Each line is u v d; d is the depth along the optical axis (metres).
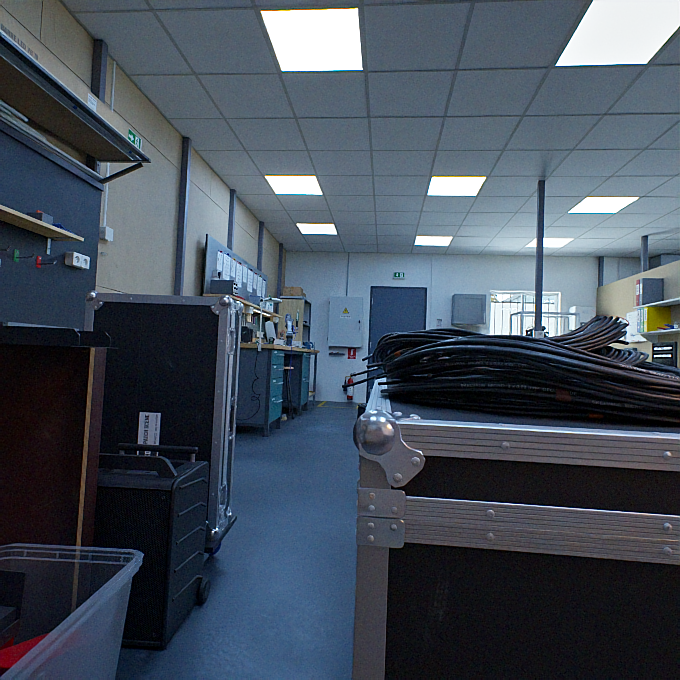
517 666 0.449
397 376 0.751
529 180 4.943
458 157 4.455
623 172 4.655
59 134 2.581
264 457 3.644
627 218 6.062
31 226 2.314
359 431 0.471
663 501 0.446
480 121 3.780
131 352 1.680
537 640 0.449
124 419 1.668
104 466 1.322
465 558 0.459
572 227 6.541
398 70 3.160
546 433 0.457
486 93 3.387
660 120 3.669
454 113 3.675
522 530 0.454
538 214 4.902
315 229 7.178
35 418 1.261
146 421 1.666
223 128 4.078
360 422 0.472
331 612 1.478
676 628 0.439
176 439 1.660
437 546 0.462
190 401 1.665
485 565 0.457
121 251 3.359
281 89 3.443
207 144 4.404
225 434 1.711
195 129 4.119
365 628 0.462
